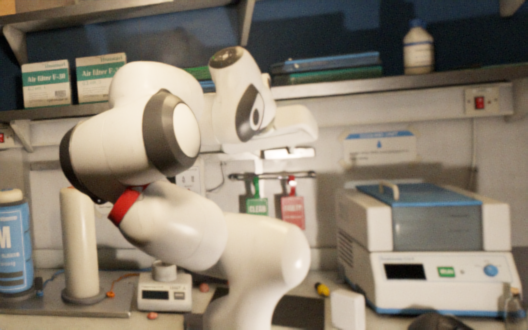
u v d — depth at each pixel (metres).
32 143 1.955
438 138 1.613
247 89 0.987
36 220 2.017
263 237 0.817
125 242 1.921
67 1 1.933
